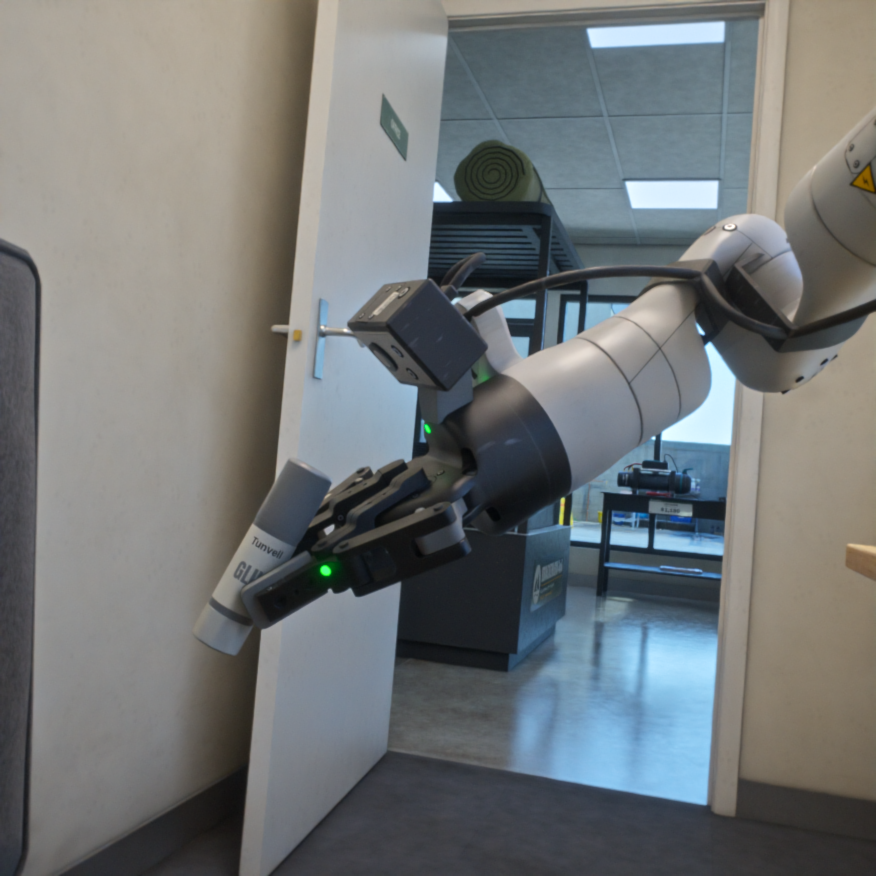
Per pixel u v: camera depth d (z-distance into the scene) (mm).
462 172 4114
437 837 2014
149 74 1597
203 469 1855
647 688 3737
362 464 2146
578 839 2071
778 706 2308
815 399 2334
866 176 433
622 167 5705
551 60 4349
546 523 4642
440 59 2606
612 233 7189
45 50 1353
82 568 1512
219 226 1852
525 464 467
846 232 453
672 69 4336
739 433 2371
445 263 5041
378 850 1919
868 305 456
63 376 1437
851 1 2376
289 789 1820
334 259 1857
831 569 2297
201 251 1794
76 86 1422
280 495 451
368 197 2047
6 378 603
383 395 2279
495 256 4763
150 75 1600
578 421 476
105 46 1481
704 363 507
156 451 1693
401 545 427
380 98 2081
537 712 3192
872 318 2311
